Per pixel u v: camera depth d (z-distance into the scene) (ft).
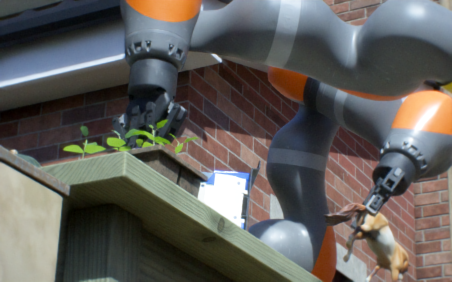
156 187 4.141
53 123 16.621
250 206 16.755
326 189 19.346
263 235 8.588
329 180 19.525
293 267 5.043
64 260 4.264
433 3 6.265
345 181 20.153
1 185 3.497
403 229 22.381
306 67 6.358
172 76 6.061
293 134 8.744
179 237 4.514
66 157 16.270
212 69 16.413
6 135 16.974
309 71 6.397
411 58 6.216
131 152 4.412
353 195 20.375
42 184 3.704
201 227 4.402
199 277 4.745
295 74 8.588
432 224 22.828
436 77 6.307
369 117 8.210
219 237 4.505
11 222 3.510
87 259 4.153
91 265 4.134
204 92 16.085
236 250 4.635
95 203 4.204
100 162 4.037
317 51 6.290
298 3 6.224
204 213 4.420
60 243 4.302
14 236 3.511
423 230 22.884
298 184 8.683
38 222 3.626
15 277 3.484
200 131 15.795
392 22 6.194
